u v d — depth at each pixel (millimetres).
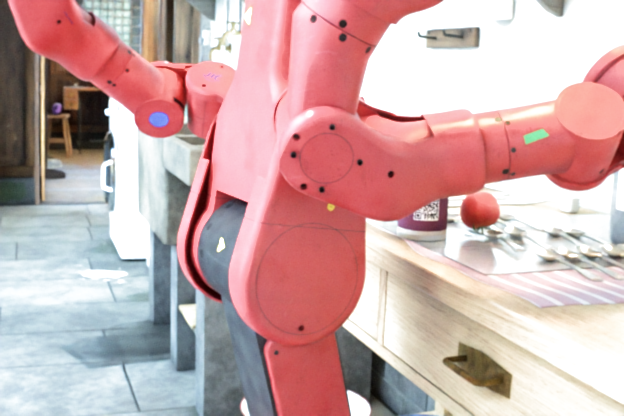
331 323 919
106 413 2394
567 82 1665
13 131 5760
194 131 1271
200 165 1034
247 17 969
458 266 1040
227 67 1249
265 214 861
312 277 898
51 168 7302
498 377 920
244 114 954
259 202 866
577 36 1628
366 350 2503
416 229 1180
